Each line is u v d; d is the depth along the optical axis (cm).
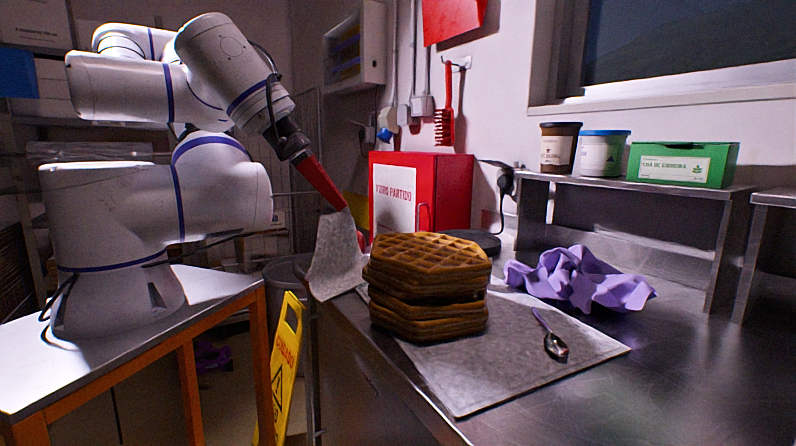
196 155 69.8
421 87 130.0
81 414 144.4
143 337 56.5
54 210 53.8
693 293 61.1
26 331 57.9
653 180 57.9
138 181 58.7
